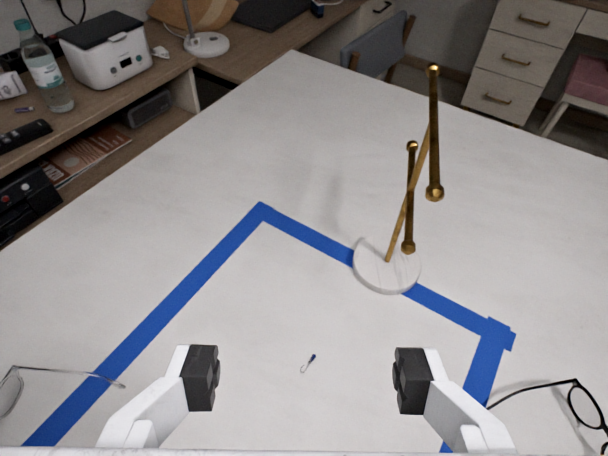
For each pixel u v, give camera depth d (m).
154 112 1.350
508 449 0.112
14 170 0.918
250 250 0.714
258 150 0.891
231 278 0.675
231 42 1.424
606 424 0.546
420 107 1.020
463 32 2.512
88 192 0.792
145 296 0.648
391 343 0.611
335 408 0.548
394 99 1.039
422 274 0.693
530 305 0.661
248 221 0.757
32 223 1.056
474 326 0.633
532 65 2.005
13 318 0.616
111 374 0.567
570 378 0.585
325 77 1.097
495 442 0.114
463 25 2.486
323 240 0.734
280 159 0.874
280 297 0.655
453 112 1.010
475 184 0.843
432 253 0.723
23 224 1.027
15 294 0.643
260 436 0.523
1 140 0.920
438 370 0.138
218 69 1.303
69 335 0.602
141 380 0.563
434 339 0.617
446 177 0.854
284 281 0.675
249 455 0.103
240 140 0.911
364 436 0.527
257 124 0.951
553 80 2.403
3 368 0.568
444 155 0.901
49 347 0.589
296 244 0.726
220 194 0.800
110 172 1.190
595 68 1.962
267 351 0.596
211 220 0.756
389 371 0.583
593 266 0.717
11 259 0.685
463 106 2.387
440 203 0.804
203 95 1.966
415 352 0.146
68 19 1.243
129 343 0.597
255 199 0.795
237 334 0.612
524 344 0.617
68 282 0.660
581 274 0.705
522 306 0.660
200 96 1.951
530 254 0.729
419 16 2.597
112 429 0.117
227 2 1.502
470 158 0.897
